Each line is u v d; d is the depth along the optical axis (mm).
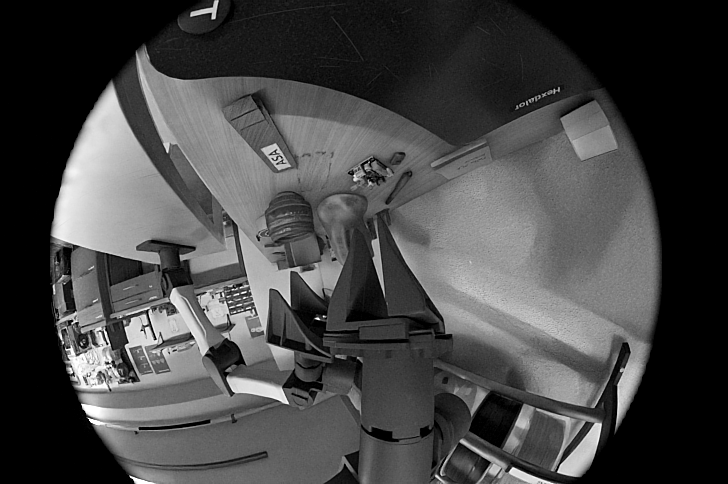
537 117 67
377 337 82
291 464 647
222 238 524
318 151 120
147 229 180
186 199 201
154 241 229
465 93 54
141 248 209
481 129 86
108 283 504
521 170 153
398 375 85
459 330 327
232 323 1607
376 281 143
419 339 73
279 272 1241
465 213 264
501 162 176
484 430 132
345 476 77
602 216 65
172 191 146
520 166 152
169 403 769
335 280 1073
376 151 138
